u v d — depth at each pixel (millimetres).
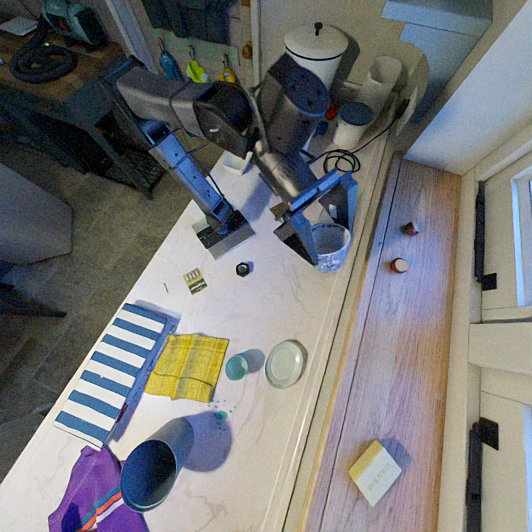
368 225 612
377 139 886
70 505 436
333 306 565
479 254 398
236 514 451
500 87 367
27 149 1989
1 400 1284
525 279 329
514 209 382
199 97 285
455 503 277
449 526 274
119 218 1785
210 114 244
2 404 1276
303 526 286
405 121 631
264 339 585
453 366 354
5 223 1234
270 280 649
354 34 792
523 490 239
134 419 511
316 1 754
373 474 290
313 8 773
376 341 376
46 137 1602
